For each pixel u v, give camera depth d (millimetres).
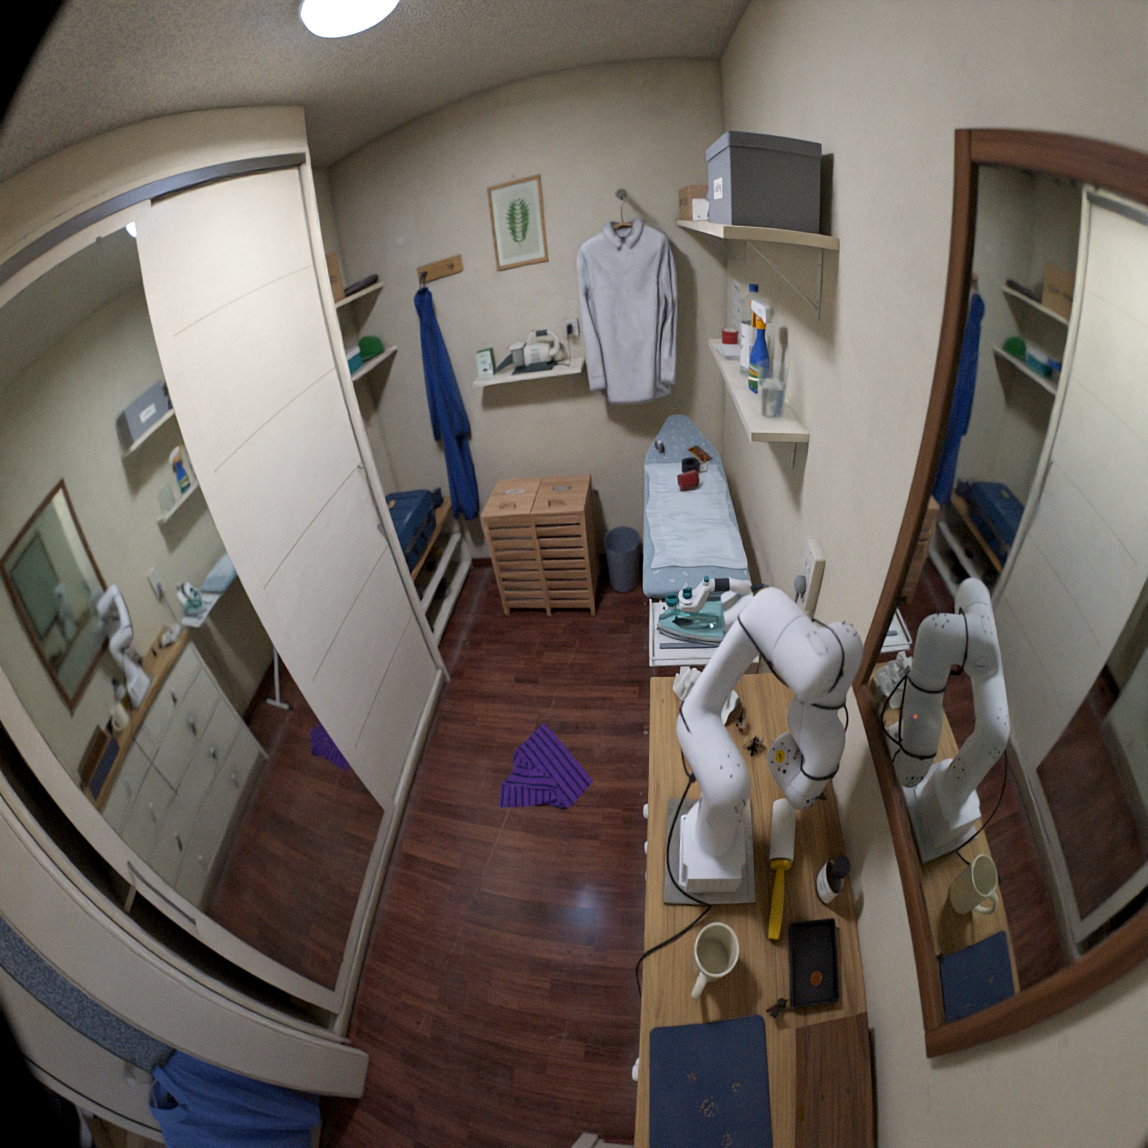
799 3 520
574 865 1577
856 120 484
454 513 2588
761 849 744
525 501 2314
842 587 812
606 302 1851
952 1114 180
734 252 1663
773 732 925
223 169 585
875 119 427
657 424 2361
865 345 636
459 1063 1008
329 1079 718
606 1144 781
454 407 2262
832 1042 423
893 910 482
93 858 315
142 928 347
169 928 529
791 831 710
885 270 522
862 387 669
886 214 480
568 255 1914
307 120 938
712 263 1872
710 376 2184
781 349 1156
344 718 1413
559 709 2130
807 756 609
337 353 1337
